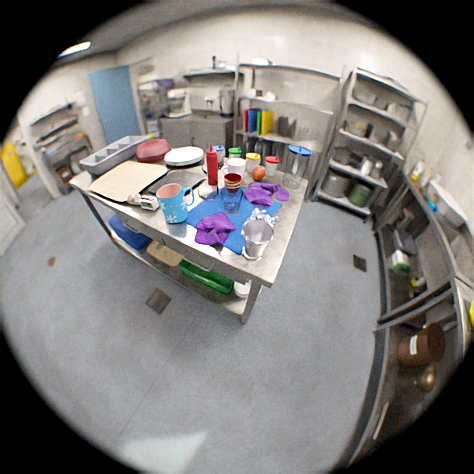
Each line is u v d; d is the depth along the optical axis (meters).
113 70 1.753
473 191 0.589
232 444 0.591
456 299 0.397
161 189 0.569
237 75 1.406
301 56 1.262
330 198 2.064
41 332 0.807
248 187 0.791
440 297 0.542
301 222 1.940
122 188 0.767
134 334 1.041
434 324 0.594
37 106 1.026
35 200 2.210
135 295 1.253
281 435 0.631
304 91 1.587
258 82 1.724
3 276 0.972
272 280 0.480
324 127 1.808
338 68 1.186
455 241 0.763
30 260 1.279
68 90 1.427
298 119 1.891
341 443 0.505
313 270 1.509
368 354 0.966
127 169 0.917
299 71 1.330
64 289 1.161
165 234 0.581
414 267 1.325
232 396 0.830
